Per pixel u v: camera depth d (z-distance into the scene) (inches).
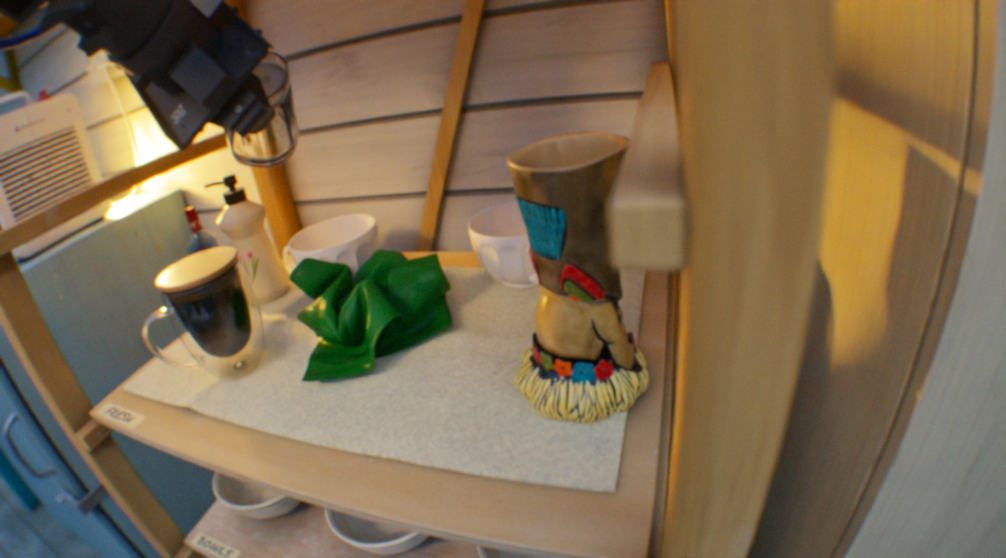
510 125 25.58
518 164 13.16
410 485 13.34
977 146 6.90
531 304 21.14
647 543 10.68
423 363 18.39
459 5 23.22
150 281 32.51
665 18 20.86
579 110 24.17
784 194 4.81
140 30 8.67
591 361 14.45
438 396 16.51
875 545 11.70
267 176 29.76
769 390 5.97
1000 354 8.09
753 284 5.38
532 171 11.90
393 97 26.65
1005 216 6.94
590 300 13.43
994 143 6.49
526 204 12.91
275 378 18.62
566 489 12.56
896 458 10.14
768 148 4.65
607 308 13.72
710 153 4.87
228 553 21.35
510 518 11.96
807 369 19.00
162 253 33.54
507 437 14.42
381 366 18.55
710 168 4.94
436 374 17.67
